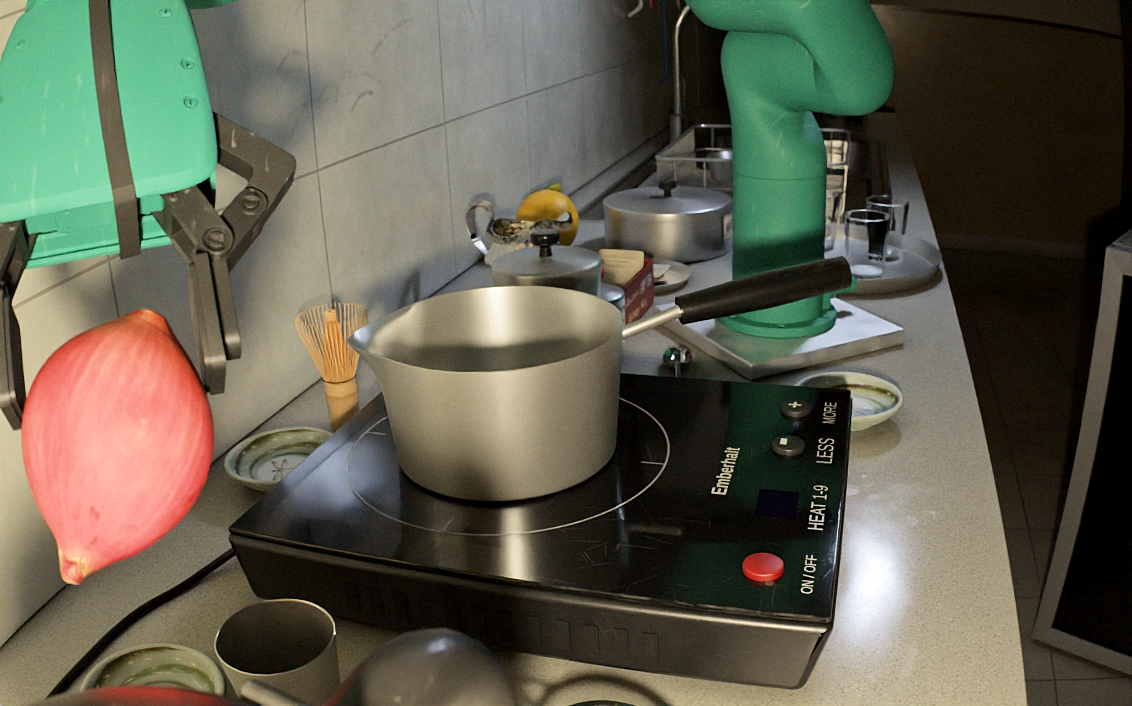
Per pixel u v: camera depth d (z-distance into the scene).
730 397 0.690
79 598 0.556
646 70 2.158
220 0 0.444
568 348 0.669
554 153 1.556
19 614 0.512
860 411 0.775
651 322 0.613
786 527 0.522
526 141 1.423
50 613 0.535
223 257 0.302
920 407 0.795
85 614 0.539
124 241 0.310
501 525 0.538
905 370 0.872
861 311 0.984
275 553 0.530
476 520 0.544
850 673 0.485
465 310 0.668
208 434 0.283
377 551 0.515
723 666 0.466
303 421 0.821
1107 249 1.433
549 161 1.534
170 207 0.298
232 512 0.672
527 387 0.530
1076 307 3.675
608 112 1.862
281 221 0.822
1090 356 3.166
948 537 0.602
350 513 0.554
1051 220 4.339
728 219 1.253
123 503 0.252
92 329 0.270
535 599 0.484
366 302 0.989
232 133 0.323
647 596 0.468
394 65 0.999
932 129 4.370
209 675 0.469
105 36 0.289
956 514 0.629
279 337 0.834
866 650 0.502
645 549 0.509
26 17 0.287
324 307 0.907
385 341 0.617
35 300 0.535
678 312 0.615
